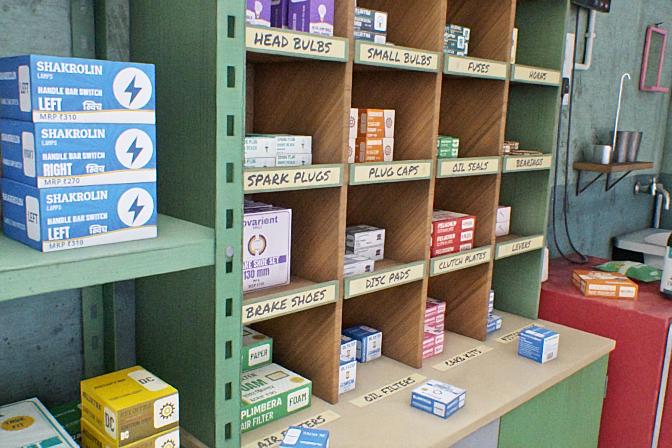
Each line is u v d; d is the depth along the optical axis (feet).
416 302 3.862
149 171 2.135
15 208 2.030
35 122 1.863
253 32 2.635
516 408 3.656
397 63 3.301
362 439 3.057
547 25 4.617
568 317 5.027
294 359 3.592
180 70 2.769
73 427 2.680
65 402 3.153
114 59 3.048
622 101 7.389
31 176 1.916
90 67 1.943
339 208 3.201
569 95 6.426
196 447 2.960
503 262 5.087
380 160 3.726
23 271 1.765
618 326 4.747
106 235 2.058
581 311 4.944
